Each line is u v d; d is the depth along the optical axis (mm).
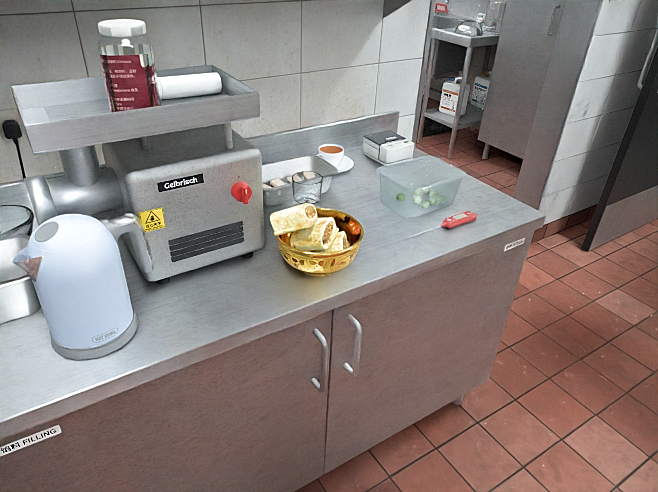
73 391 827
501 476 1645
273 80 1497
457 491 1596
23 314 966
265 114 1538
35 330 944
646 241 2926
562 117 2425
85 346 875
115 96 876
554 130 2479
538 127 2551
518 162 3848
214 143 1042
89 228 818
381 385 1393
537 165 2616
